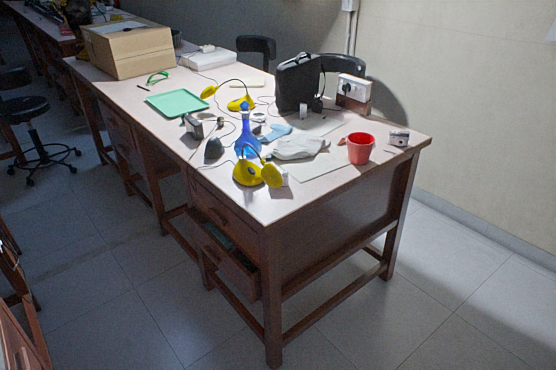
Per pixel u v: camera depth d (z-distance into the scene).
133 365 1.736
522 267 2.154
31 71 5.344
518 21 1.815
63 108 4.225
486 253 2.249
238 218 1.367
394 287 2.059
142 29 2.319
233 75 2.331
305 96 1.903
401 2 2.232
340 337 1.822
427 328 1.850
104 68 2.403
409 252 2.271
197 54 2.503
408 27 2.256
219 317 1.931
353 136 1.458
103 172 3.103
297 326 1.711
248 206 1.245
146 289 2.094
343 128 1.698
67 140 3.586
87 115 2.929
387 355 1.742
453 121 2.255
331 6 2.648
